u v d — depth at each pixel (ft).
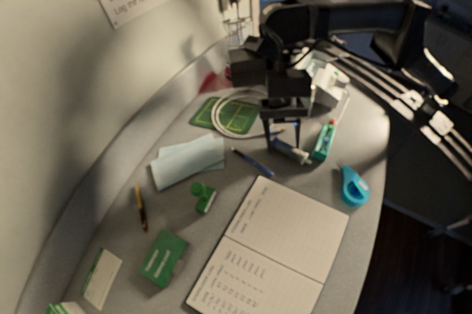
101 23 0.670
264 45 0.767
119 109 1.094
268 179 1.306
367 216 1.178
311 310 0.964
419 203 4.216
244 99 1.655
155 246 1.111
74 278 1.083
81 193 1.010
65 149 0.846
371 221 1.163
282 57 0.696
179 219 1.231
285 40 0.764
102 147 1.097
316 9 0.605
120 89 1.023
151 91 1.275
